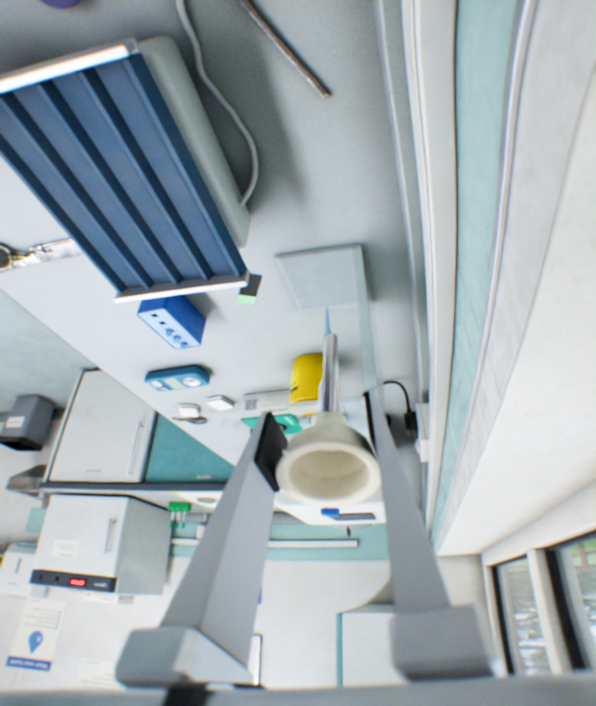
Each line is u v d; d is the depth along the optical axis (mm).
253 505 125
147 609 2174
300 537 2262
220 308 697
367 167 453
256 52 340
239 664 84
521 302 173
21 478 2491
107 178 352
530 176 131
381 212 512
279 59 345
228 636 86
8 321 2168
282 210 514
